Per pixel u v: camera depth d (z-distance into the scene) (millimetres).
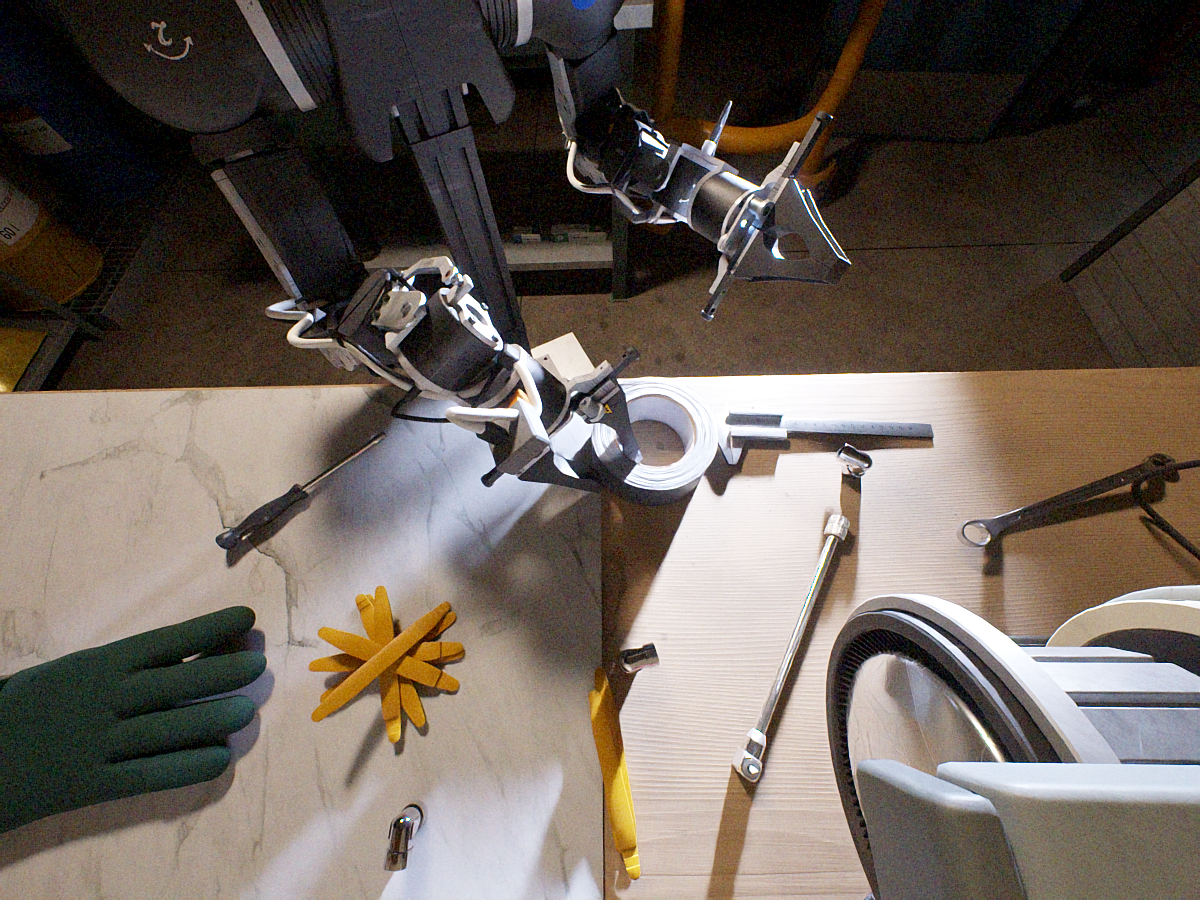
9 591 433
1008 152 1989
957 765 119
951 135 2000
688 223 438
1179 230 1336
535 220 1933
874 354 1571
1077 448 451
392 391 511
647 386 443
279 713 379
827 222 1853
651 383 445
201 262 1910
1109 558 406
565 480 405
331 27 309
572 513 442
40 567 441
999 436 460
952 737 175
